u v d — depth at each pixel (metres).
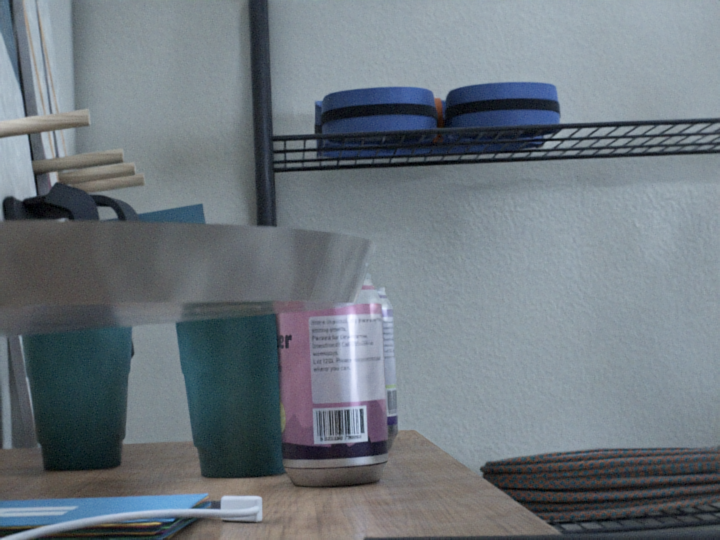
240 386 1.019
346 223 2.521
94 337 1.145
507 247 2.531
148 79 2.517
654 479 2.233
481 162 2.508
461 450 2.511
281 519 0.773
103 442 1.154
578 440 2.521
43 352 1.145
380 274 2.519
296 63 2.530
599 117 2.550
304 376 0.932
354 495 0.875
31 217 1.616
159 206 2.508
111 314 0.276
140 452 1.317
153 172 2.510
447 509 0.781
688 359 2.536
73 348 1.140
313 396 0.929
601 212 2.542
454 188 2.532
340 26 2.537
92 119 2.510
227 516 0.733
